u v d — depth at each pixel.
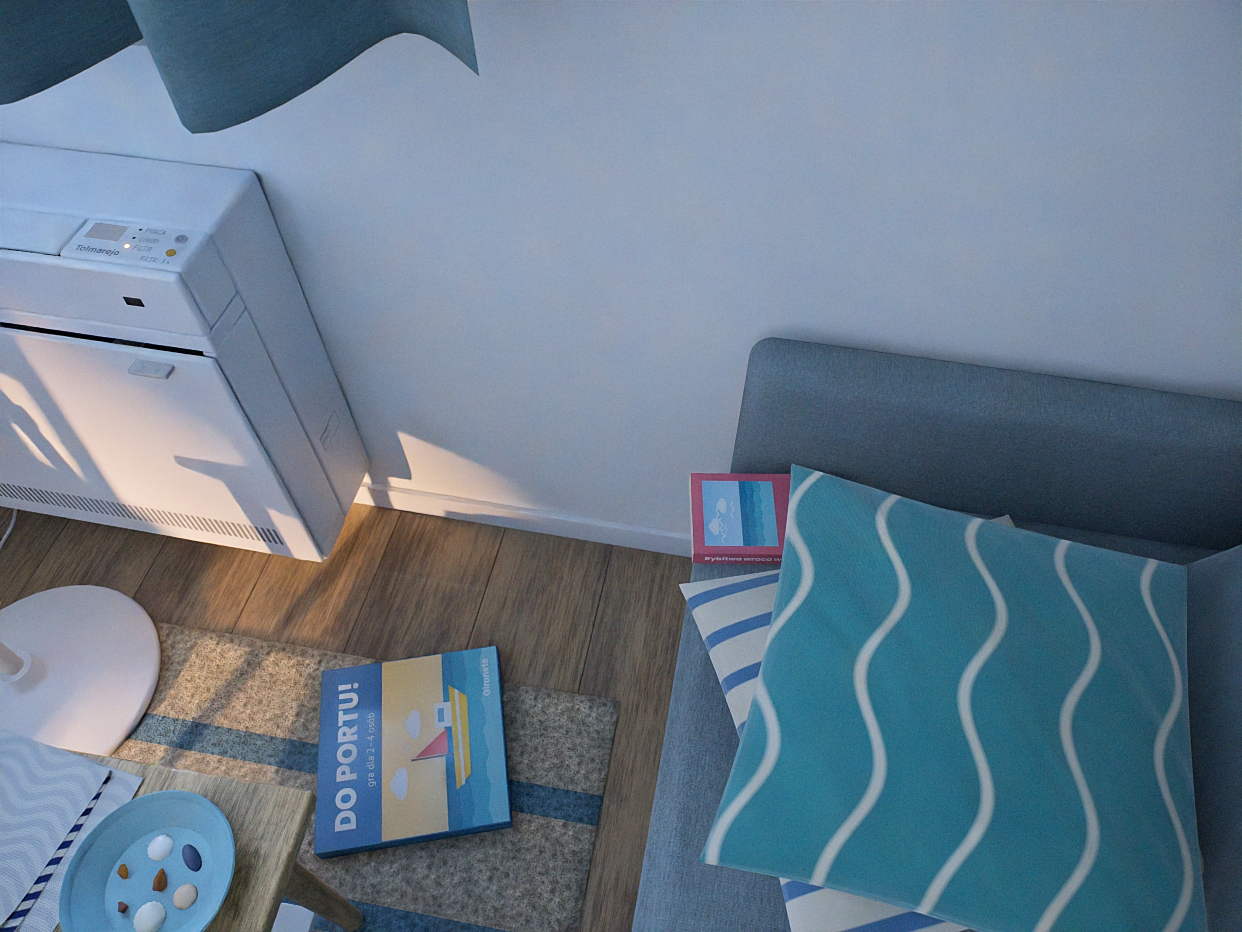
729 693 0.886
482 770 1.276
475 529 1.569
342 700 1.338
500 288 1.113
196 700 1.371
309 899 0.993
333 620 1.460
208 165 1.038
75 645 1.381
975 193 0.881
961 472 1.080
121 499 1.321
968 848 0.671
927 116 0.826
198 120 0.640
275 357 1.132
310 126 0.966
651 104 0.870
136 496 1.304
